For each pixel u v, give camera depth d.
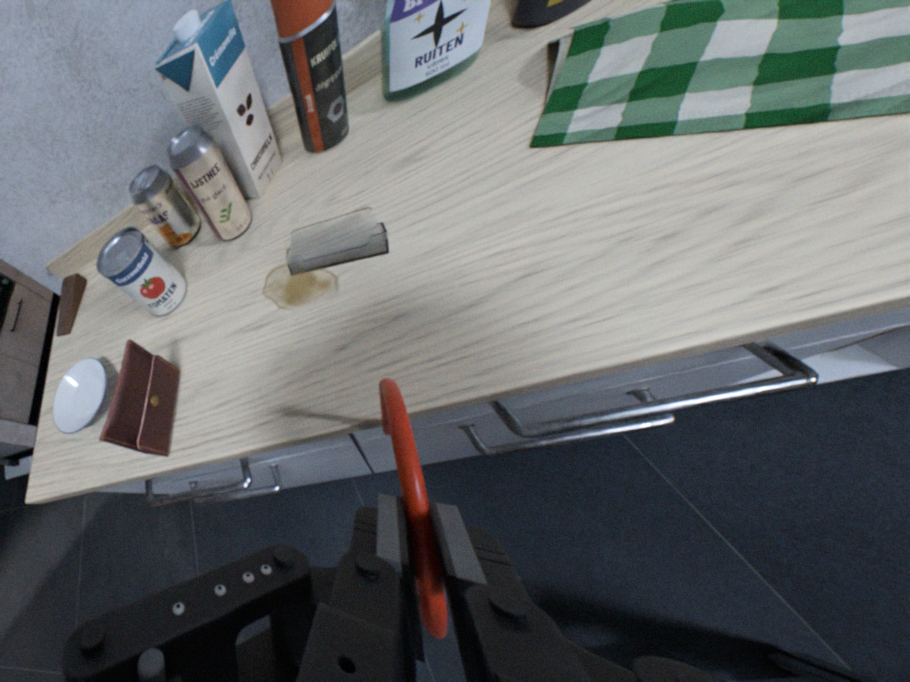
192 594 0.067
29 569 1.444
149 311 0.428
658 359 0.183
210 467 0.439
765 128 0.193
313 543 0.909
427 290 0.257
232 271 0.393
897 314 0.217
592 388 0.300
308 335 0.297
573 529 0.673
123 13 0.345
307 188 0.388
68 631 1.200
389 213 0.309
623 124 0.233
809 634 0.503
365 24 0.376
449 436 0.448
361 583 0.065
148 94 0.411
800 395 0.600
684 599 0.571
